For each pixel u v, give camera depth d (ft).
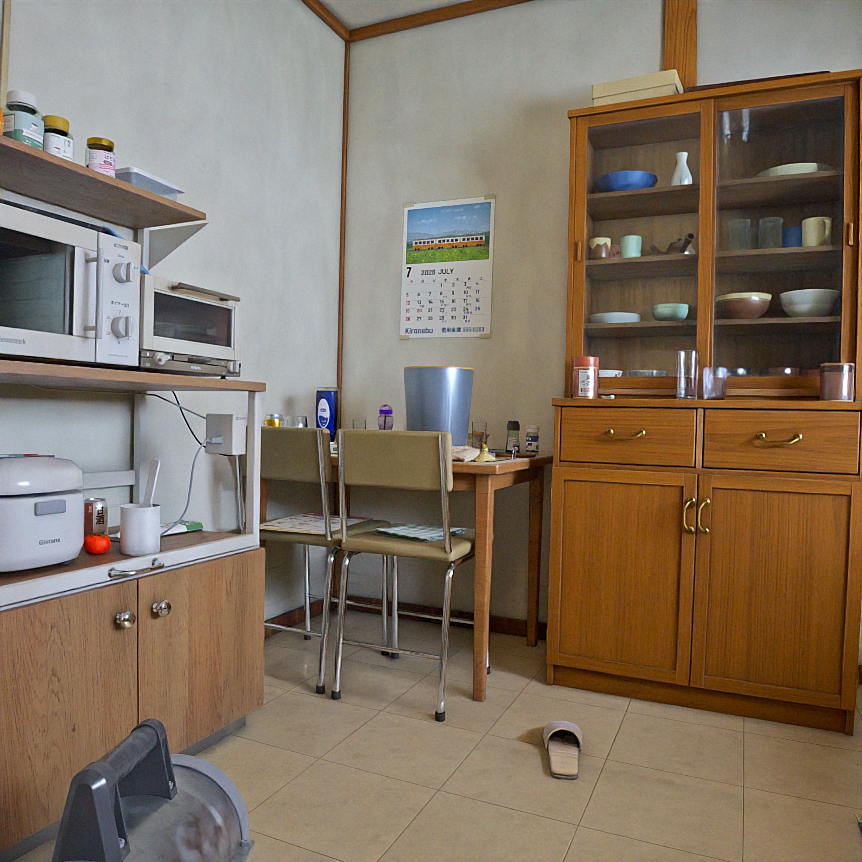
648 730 6.356
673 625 6.848
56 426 6.044
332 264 10.036
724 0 8.020
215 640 5.630
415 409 7.854
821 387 6.467
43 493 4.599
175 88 7.159
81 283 4.607
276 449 7.297
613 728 6.392
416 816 4.894
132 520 5.081
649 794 5.233
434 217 9.611
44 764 4.213
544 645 8.775
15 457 4.485
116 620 4.700
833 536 6.253
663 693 6.977
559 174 8.882
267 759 5.666
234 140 8.029
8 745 3.993
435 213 9.604
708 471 6.745
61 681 4.321
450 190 9.515
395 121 9.854
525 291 9.092
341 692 7.122
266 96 8.529
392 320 9.910
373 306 10.035
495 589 9.313
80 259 4.592
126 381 4.780
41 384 5.569
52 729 4.264
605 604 7.126
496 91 9.220
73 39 6.024
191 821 3.037
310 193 9.472
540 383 9.024
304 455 7.147
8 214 4.113
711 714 6.721
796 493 6.379
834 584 6.252
